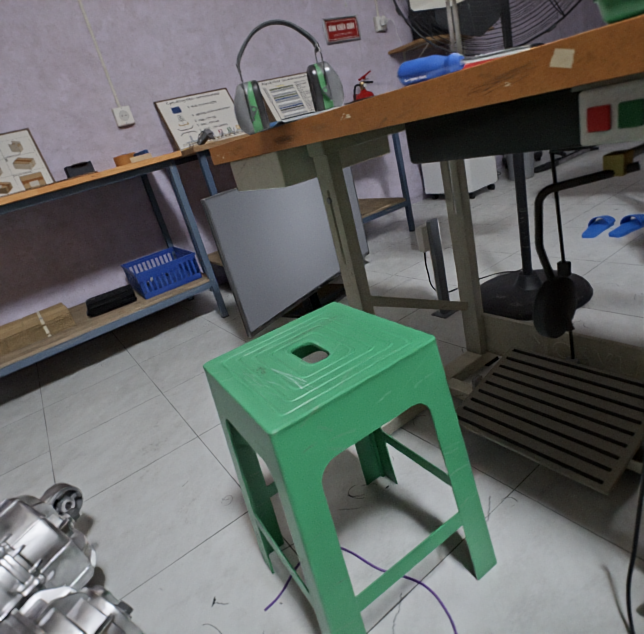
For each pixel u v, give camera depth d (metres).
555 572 0.730
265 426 0.516
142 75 2.385
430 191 3.547
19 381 2.167
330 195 0.920
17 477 1.388
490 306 1.595
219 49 2.584
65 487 0.966
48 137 2.202
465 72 0.478
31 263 2.261
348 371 0.586
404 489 0.972
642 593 0.668
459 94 0.494
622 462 0.798
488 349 1.286
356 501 0.974
